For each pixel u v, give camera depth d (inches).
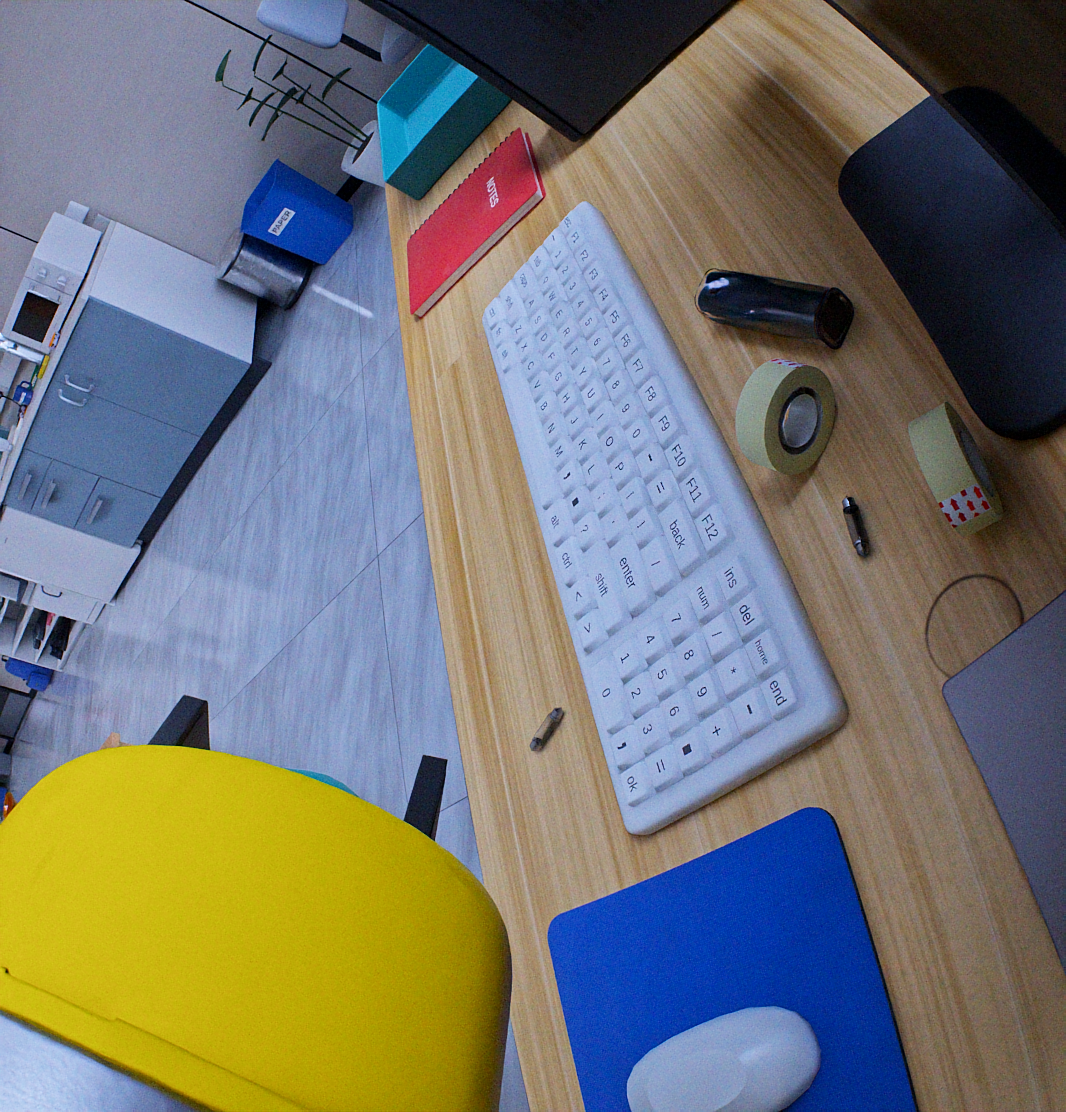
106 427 131.02
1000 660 11.70
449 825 65.92
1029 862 10.21
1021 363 12.76
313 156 124.54
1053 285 12.51
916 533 14.11
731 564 15.90
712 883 14.82
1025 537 12.43
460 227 30.03
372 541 88.63
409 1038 2.80
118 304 113.92
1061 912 9.50
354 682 83.15
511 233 27.99
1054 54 4.69
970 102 8.67
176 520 149.45
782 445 15.95
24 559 152.64
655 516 18.09
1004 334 13.15
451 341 28.63
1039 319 12.63
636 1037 14.68
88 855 2.96
